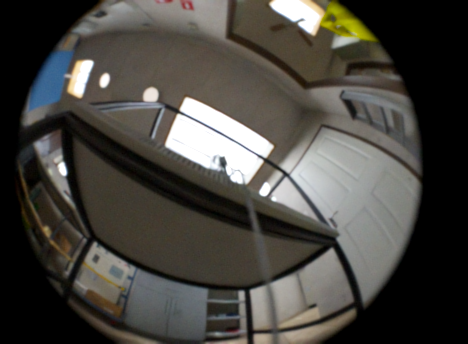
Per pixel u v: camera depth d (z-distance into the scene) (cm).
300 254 50.4
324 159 121.8
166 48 134.9
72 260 35.2
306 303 100.0
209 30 92.5
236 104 182.0
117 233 44.3
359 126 75.6
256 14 96.2
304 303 100.8
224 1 34.8
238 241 39.9
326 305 26.5
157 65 149.0
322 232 38.1
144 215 35.4
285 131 197.5
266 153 221.8
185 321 43.7
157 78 160.1
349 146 88.6
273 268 57.1
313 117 164.1
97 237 53.5
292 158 185.7
